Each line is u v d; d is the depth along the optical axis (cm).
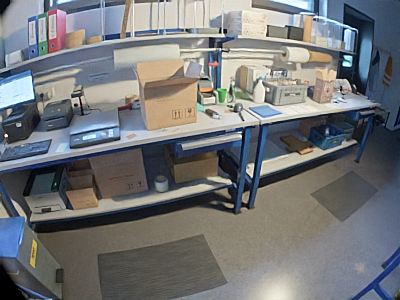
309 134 257.3
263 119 148.9
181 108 131.8
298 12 220.6
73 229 155.4
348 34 214.9
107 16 143.7
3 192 92.9
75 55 147.2
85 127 116.9
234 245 158.4
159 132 128.0
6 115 122.4
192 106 134.3
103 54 158.1
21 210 124.1
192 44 185.6
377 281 80.0
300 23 195.3
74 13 129.3
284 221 179.4
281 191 215.4
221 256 149.0
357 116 206.1
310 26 185.4
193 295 118.6
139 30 161.2
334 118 286.9
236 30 171.0
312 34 207.0
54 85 149.5
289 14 219.8
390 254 125.1
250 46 208.1
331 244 150.8
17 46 115.3
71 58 146.7
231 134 145.6
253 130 260.2
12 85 104.3
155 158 214.2
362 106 199.4
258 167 172.0
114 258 137.9
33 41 101.0
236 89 213.0
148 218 179.9
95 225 164.5
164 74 140.0
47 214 132.5
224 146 147.9
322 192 210.4
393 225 154.0
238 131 154.2
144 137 122.2
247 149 158.1
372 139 324.9
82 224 162.7
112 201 157.4
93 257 135.0
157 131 129.1
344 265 129.3
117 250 145.6
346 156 274.6
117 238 156.2
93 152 110.8
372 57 301.0
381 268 115.7
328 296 108.0
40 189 131.5
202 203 200.3
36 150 99.9
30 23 93.3
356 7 235.6
